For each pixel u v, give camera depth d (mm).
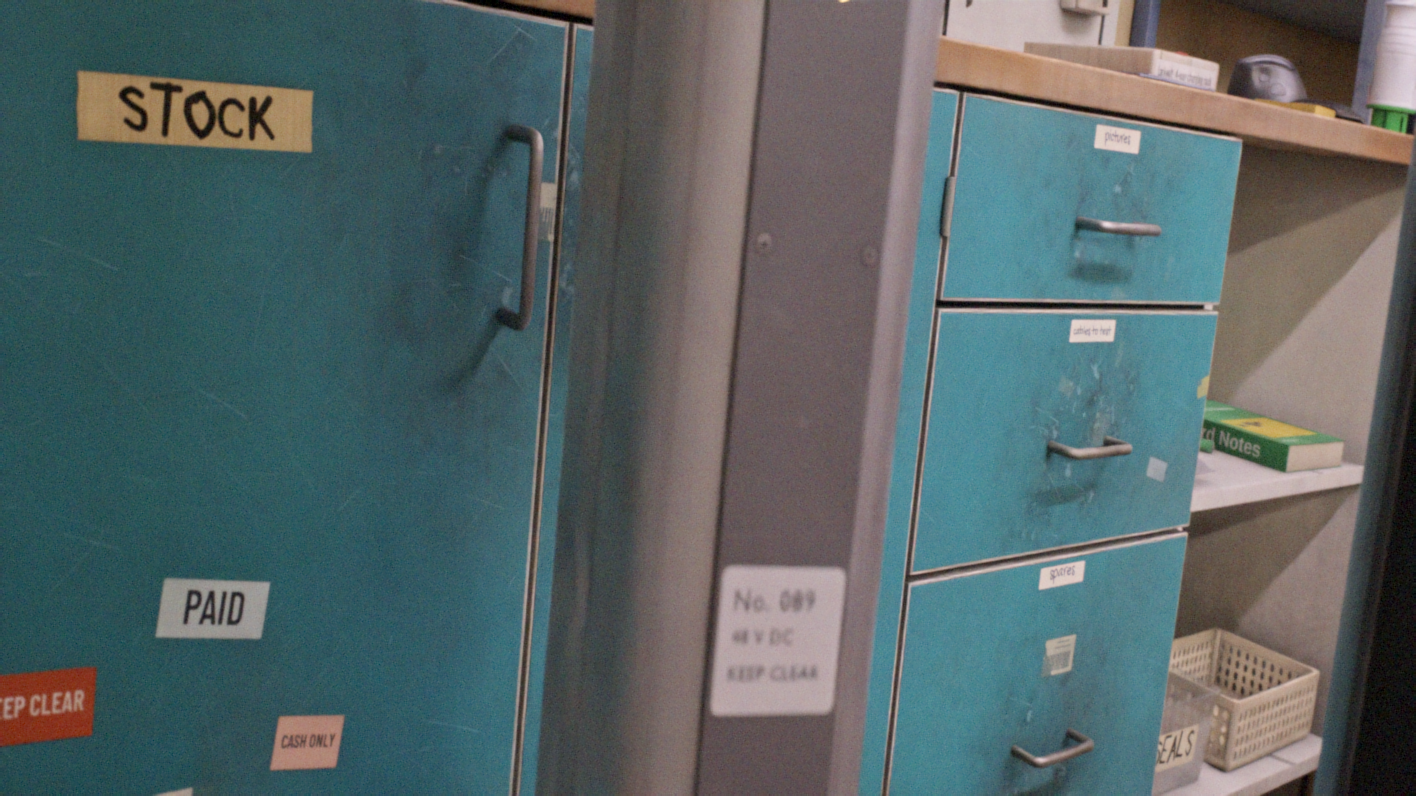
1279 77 1857
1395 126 1757
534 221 837
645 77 355
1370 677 541
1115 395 1357
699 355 338
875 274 345
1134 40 2220
